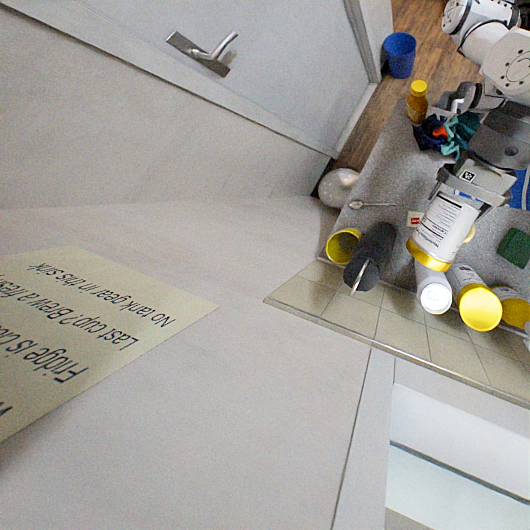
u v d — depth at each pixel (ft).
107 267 0.883
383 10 4.026
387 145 1.842
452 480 0.710
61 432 0.437
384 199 1.707
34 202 1.104
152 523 0.373
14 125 0.963
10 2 0.832
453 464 0.722
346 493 0.476
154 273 0.938
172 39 1.505
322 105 3.763
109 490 0.391
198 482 0.431
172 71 1.392
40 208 1.122
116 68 1.181
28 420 0.436
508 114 0.697
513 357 1.163
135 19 1.314
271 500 0.439
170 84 1.437
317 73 3.253
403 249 1.600
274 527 0.409
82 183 1.238
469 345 1.139
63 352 0.562
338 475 0.507
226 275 1.082
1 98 0.910
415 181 1.752
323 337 0.897
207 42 1.724
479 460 0.725
